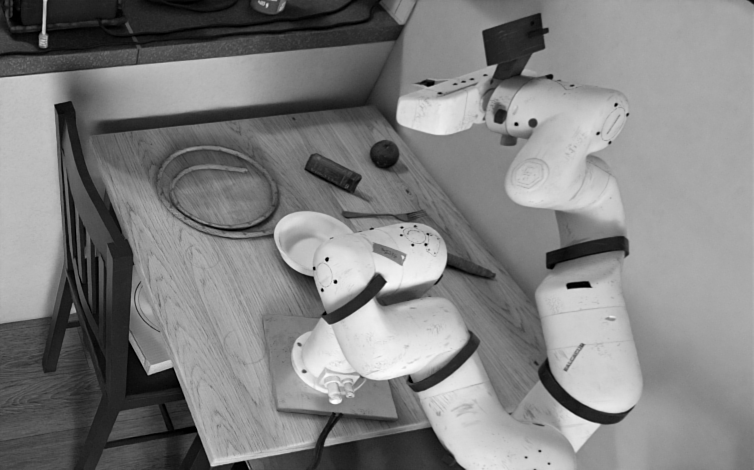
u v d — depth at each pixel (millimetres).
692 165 1019
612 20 1103
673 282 1068
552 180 836
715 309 1016
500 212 1367
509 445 828
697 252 1029
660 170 1063
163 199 1413
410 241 920
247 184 1461
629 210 1118
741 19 935
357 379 1149
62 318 1842
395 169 1504
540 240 1287
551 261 913
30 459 1878
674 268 1063
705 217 1012
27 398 1992
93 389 2016
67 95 1522
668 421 1105
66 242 1603
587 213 897
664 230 1070
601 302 812
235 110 1651
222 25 1519
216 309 1258
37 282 2021
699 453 1065
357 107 1633
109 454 1893
